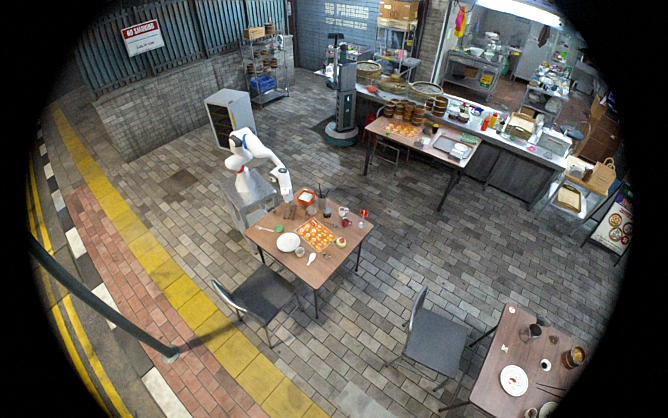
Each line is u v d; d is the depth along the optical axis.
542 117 4.663
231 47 4.614
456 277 2.682
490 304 2.465
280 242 2.057
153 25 3.395
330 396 1.951
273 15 4.934
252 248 2.782
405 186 3.665
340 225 2.194
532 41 5.933
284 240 2.078
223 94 3.789
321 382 2.023
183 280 2.638
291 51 5.614
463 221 3.218
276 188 3.622
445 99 3.294
